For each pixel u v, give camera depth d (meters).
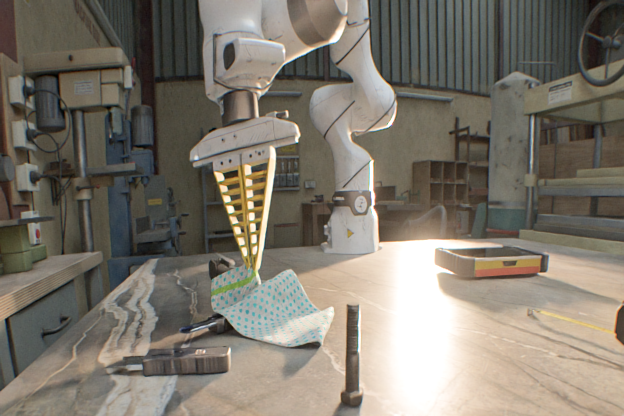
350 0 0.831
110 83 1.748
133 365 0.354
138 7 5.082
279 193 6.190
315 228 5.757
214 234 5.770
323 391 0.315
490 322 0.457
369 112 0.989
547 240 1.974
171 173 5.773
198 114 5.699
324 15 0.457
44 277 0.865
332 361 0.372
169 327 0.496
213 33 0.442
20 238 0.957
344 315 0.515
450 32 6.395
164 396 0.315
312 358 0.382
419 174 6.406
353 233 1.052
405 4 6.138
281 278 0.522
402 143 6.477
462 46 6.521
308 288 0.676
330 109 1.010
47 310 0.896
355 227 1.050
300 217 6.334
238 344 0.427
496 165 2.747
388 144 6.427
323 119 1.028
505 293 0.592
